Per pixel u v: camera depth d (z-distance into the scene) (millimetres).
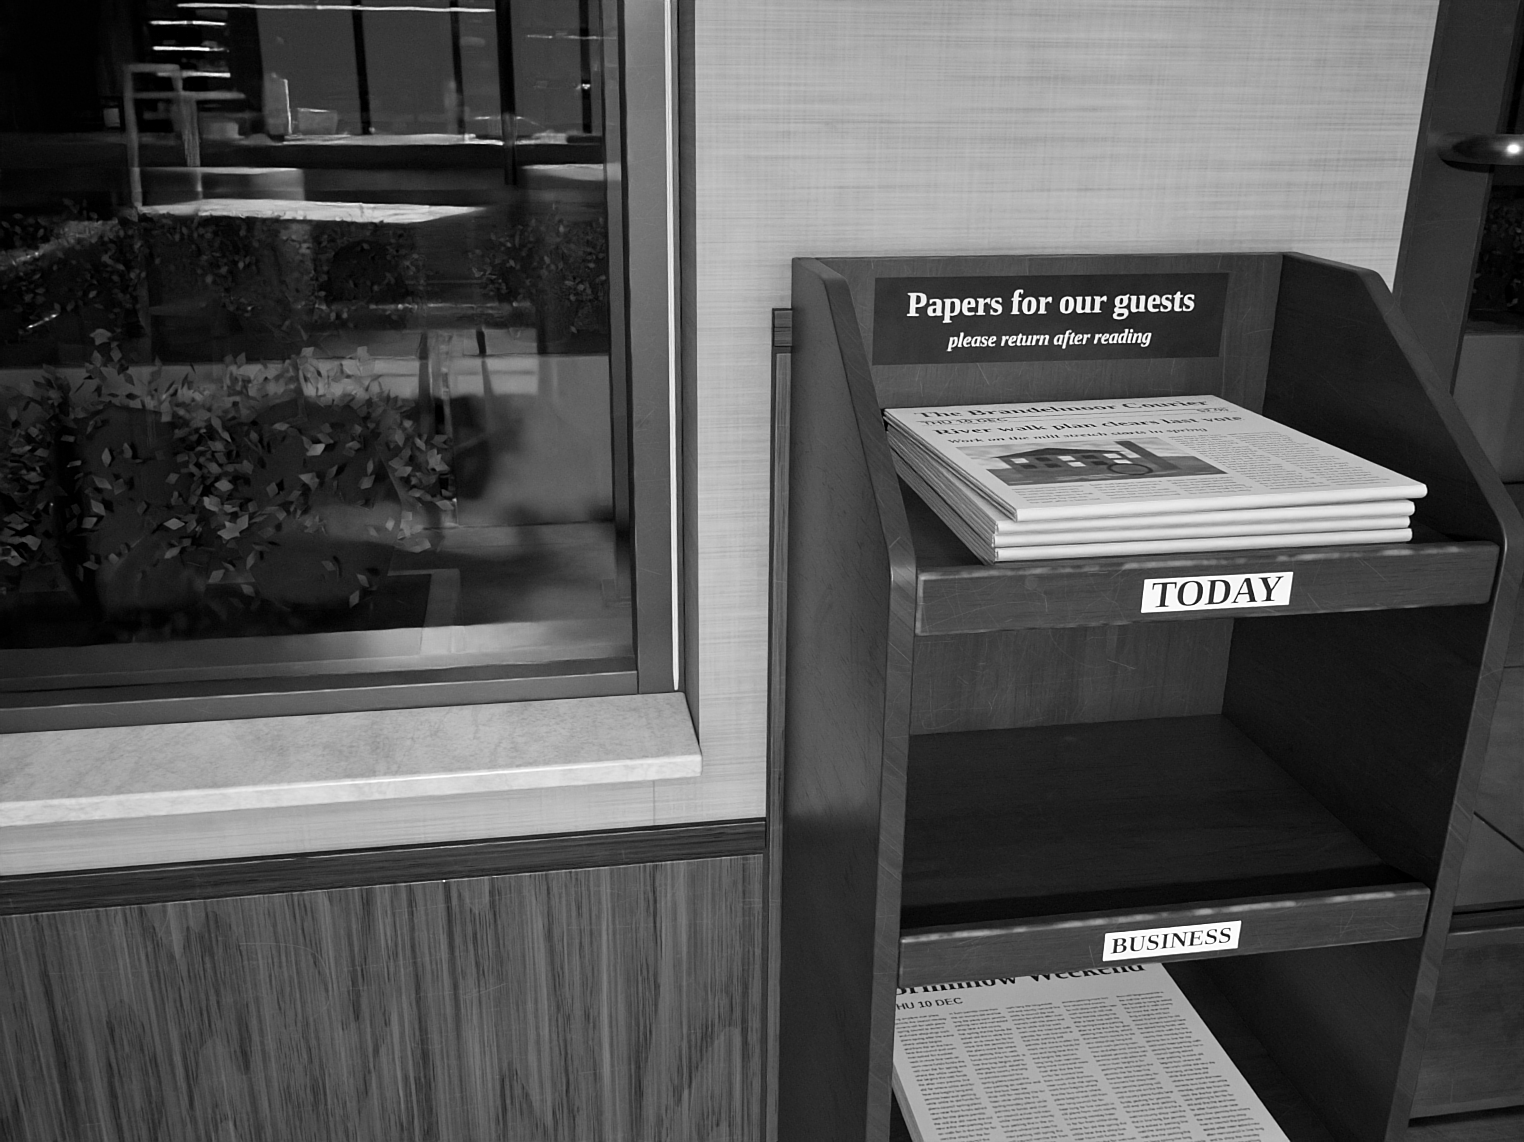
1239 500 885
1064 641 1233
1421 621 989
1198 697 1276
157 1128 1255
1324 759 1120
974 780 1160
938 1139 1091
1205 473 936
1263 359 1173
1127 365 1154
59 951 1180
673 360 1153
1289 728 1171
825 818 1063
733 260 1085
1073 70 1079
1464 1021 1606
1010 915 975
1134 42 1079
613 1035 1303
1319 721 1125
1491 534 912
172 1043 1228
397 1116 1294
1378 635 1040
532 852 1222
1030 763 1190
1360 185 1150
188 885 1178
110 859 1166
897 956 929
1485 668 929
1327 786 1118
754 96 1046
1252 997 1255
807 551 1083
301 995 1233
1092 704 1260
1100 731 1249
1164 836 1078
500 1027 1279
